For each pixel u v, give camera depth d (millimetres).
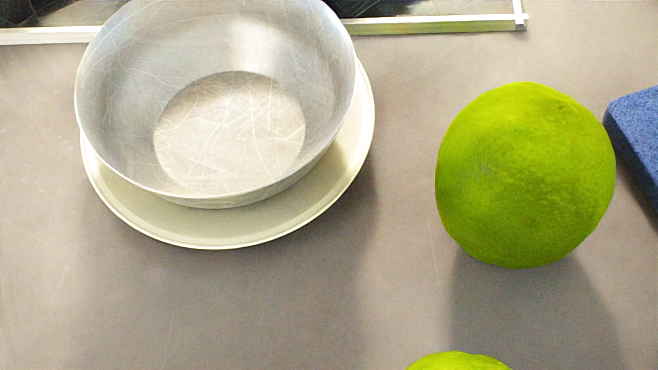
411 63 426
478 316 361
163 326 365
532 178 313
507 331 357
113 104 390
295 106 407
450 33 434
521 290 366
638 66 419
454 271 371
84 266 381
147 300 371
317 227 385
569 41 428
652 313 358
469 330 358
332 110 386
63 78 432
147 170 383
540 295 364
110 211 393
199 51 415
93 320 368
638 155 380
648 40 426
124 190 381
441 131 406
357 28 435
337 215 387
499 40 431
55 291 375
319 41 395
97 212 394
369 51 431
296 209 372
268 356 357
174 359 358
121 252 383
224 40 415
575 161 315
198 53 415
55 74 433
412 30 434
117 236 387
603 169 323
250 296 370
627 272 367
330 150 389
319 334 360
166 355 359
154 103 408
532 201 315
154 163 392
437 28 433
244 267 377
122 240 386
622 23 432
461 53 428
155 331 364
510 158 316
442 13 434
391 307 365
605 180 324
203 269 377
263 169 391
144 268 379
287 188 383
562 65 421
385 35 436
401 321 361
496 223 323
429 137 405
